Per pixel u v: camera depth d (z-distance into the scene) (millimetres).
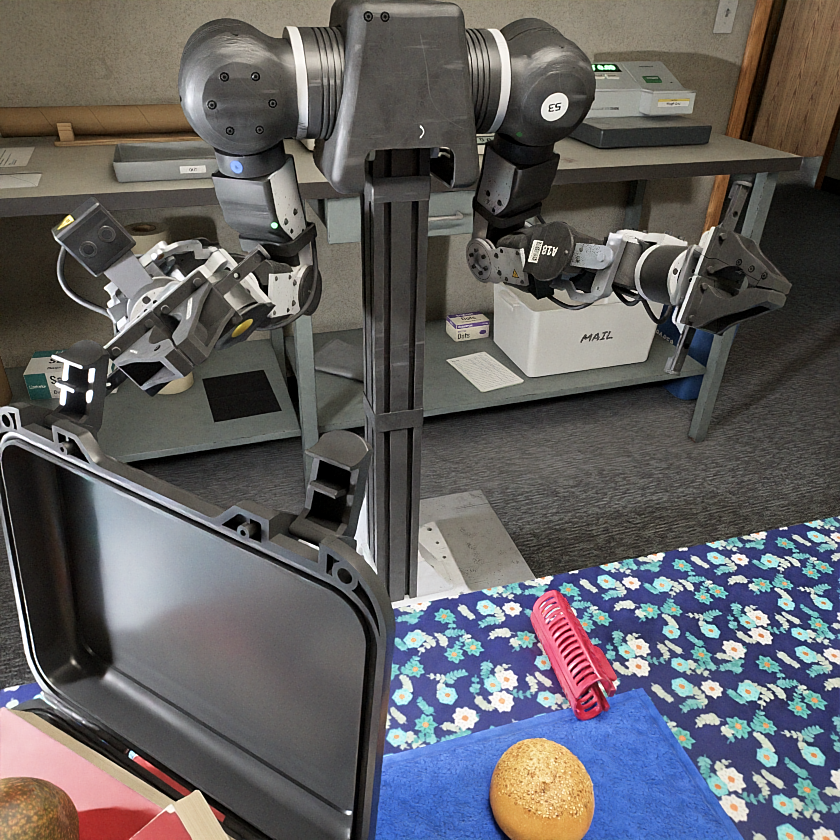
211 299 495
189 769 418
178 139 1773
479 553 1143
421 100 662
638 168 1682
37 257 1976
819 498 2066
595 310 2037
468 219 1626
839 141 5133
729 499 2052
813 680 609
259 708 402
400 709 575
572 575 710
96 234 542
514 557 1137
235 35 602
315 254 781
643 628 654
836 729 569
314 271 777
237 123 635
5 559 1770
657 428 2375
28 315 2046
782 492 2087
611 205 2473
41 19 1715
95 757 428
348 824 389
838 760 546
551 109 714
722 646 638
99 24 1756
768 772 536
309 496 322
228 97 619
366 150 670
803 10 5623
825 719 576
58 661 475
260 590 367
